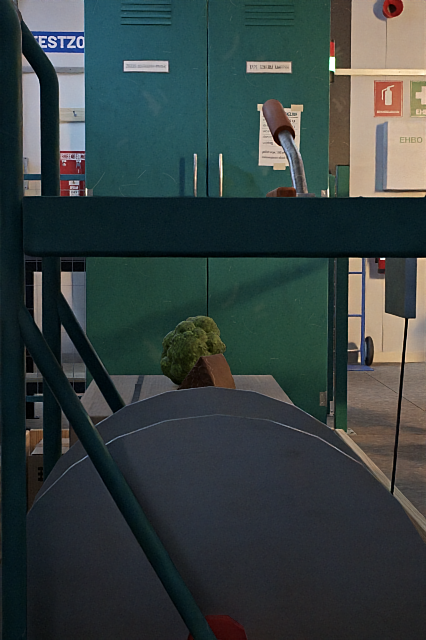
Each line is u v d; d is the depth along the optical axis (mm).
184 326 2245
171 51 3983
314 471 1008
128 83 3984
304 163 4026
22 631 956
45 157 1225
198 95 3996
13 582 949
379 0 7495
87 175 4000
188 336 2227
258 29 3990
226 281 4043
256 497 1008
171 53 3983
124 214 894
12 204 929
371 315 7629
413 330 7647
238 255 901
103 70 3978
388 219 902
